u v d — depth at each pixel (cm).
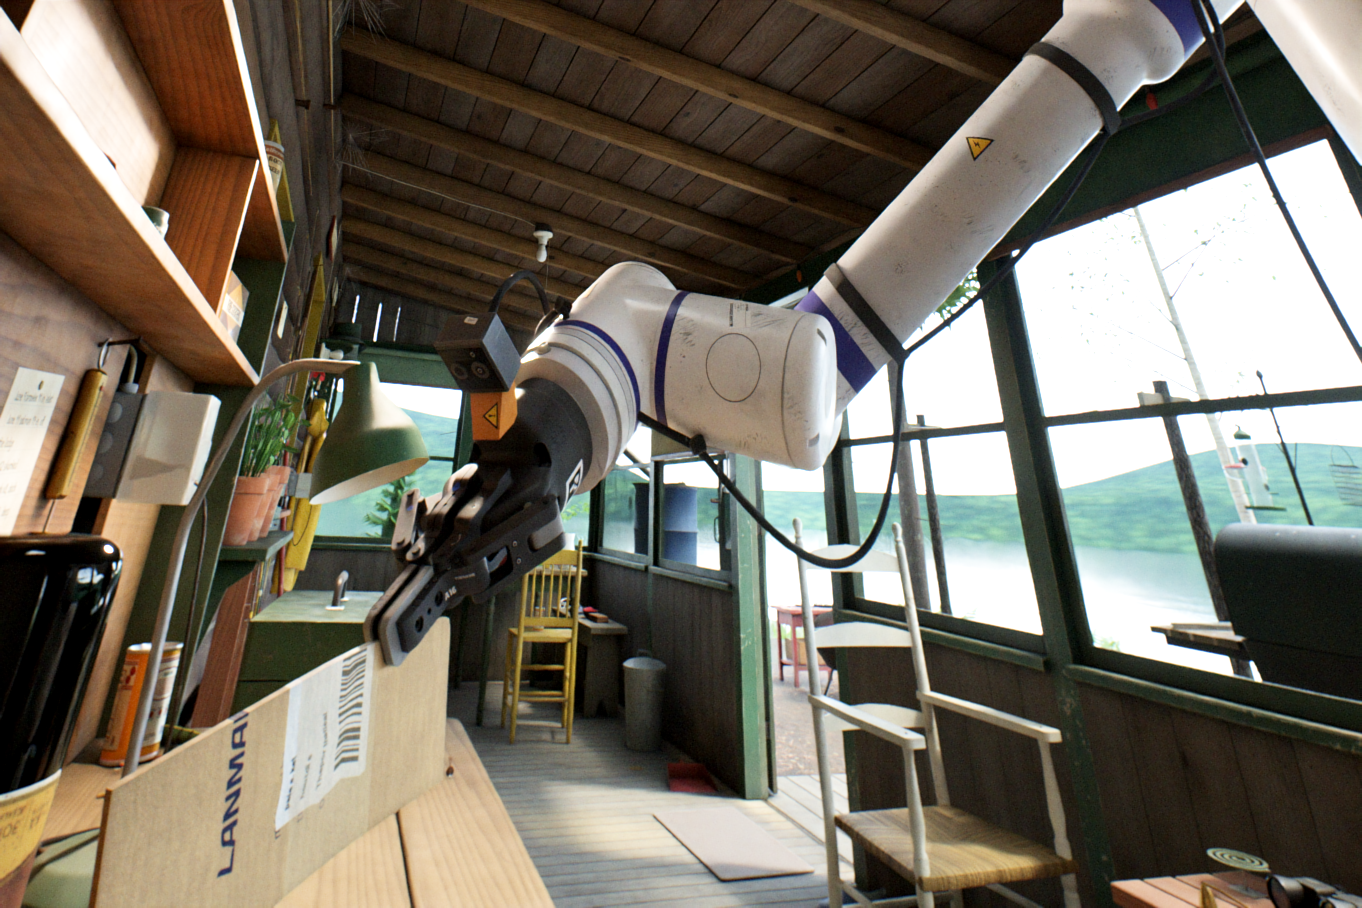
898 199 70.2
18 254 62.0
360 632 94.7
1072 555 232.1
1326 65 50.4
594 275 494.1
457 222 479.1
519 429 48.7
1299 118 187.4
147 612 120.8
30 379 68.3
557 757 416.9
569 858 299.6
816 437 52.8
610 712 503.2
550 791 367.4
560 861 296.7
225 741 30.7
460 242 521.1
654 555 526.4
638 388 56.3
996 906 233.9
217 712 228.5
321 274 417.1
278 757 32.5
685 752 434.5
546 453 48.7
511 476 47.3
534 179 406.0
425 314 684.8
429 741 39.5
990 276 276.9
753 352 54.8
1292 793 170.0
